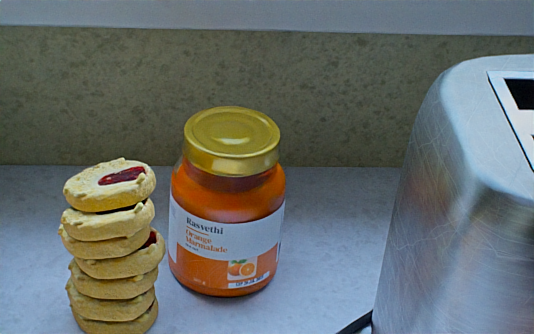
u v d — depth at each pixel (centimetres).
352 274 81.6
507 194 57.3
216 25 82.8
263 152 73.5
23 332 74.5
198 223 75.2
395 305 68.6
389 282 70.1
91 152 89.1
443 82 65.4
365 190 89.7
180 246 77.2
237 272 76.9
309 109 89.0
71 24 81.6
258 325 76.7
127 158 89.7
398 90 88.9
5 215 83.8
